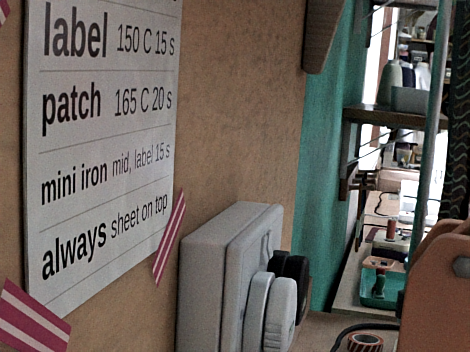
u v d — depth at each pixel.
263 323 0.419
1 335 0.208
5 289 0.206
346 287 1.603
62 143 0.228
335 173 1.367
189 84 0.363
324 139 1.077
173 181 0.363
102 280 0.283
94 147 0.254
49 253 0.233
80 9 0.222
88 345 0.284
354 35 1.406
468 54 0.920
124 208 0.294
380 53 2.948
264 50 0.538
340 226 1.727
